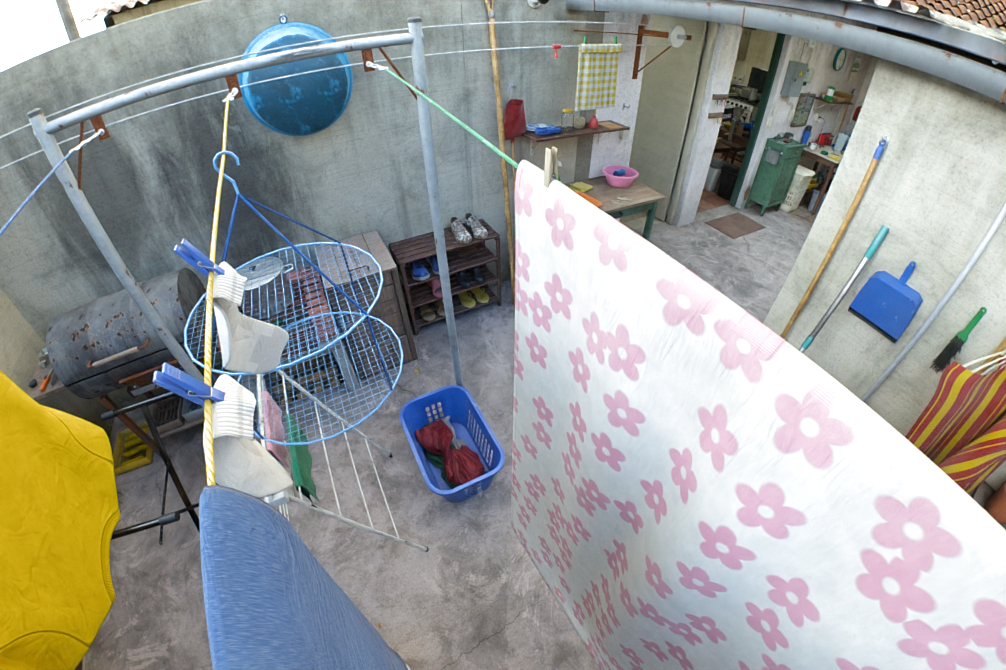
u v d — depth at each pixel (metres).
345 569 1.621
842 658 0.226
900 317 1.183
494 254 3.021
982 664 0.122
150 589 1.450
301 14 1.529
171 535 1.667
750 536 0.290
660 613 0.474
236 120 1.679
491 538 1.739
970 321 0.961
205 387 0.295
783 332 1.711
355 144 2.051
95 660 1.150
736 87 5.538
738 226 3.952
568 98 2.467
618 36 2.319
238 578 0.209
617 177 2.752
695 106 3.157
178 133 1.572
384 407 2.314
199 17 1.324
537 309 0.559
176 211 1.775
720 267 3.362
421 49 1.077
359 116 1.966
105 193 1.529
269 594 0.222
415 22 1.016
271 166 1.902
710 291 0.282
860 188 1.193
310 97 1.660
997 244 0.834
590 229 0.384
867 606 0.203
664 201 3.869
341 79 1.672
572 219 0.406
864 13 0.999
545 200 0.439
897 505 0.178
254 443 0.375
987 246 0.866
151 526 0.967
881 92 1.020
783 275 3.272
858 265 1.275
